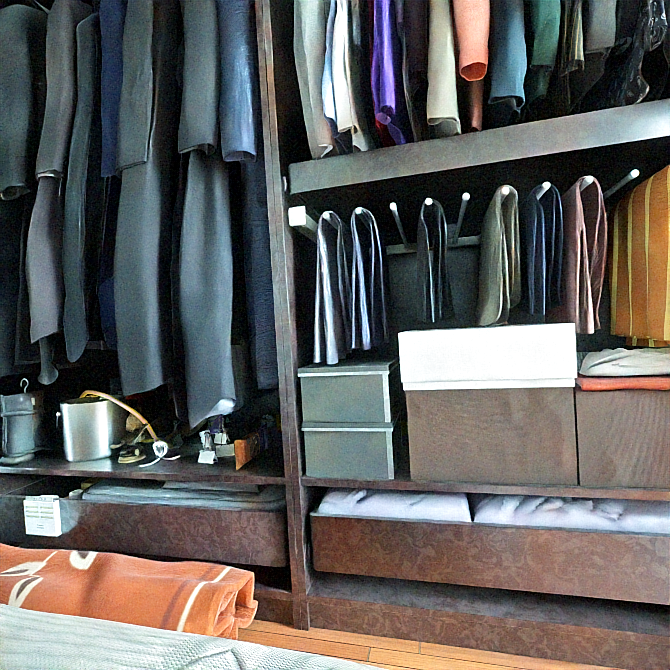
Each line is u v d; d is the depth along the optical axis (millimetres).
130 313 967
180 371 1000
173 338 1008
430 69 806
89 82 1080
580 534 810
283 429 953
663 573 776
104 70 1070
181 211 1024
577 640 820
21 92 1115
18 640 358
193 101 961
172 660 322
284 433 953
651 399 778
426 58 873
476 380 858
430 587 955
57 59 1092
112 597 839
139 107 994
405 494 950
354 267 938
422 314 907
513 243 871
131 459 1160
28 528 1155
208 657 327
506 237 936
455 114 777
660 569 777
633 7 740
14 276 1218
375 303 1027
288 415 948
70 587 899
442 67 793
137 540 1081
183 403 1001
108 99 1062
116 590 848
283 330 944
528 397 833
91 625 383
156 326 972
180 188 1037
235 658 327
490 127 994
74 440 1182
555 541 822
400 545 903
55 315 1057
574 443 814
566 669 810
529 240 855
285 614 982
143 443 1368
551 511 848
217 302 947
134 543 1084
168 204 1039
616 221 983
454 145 844
